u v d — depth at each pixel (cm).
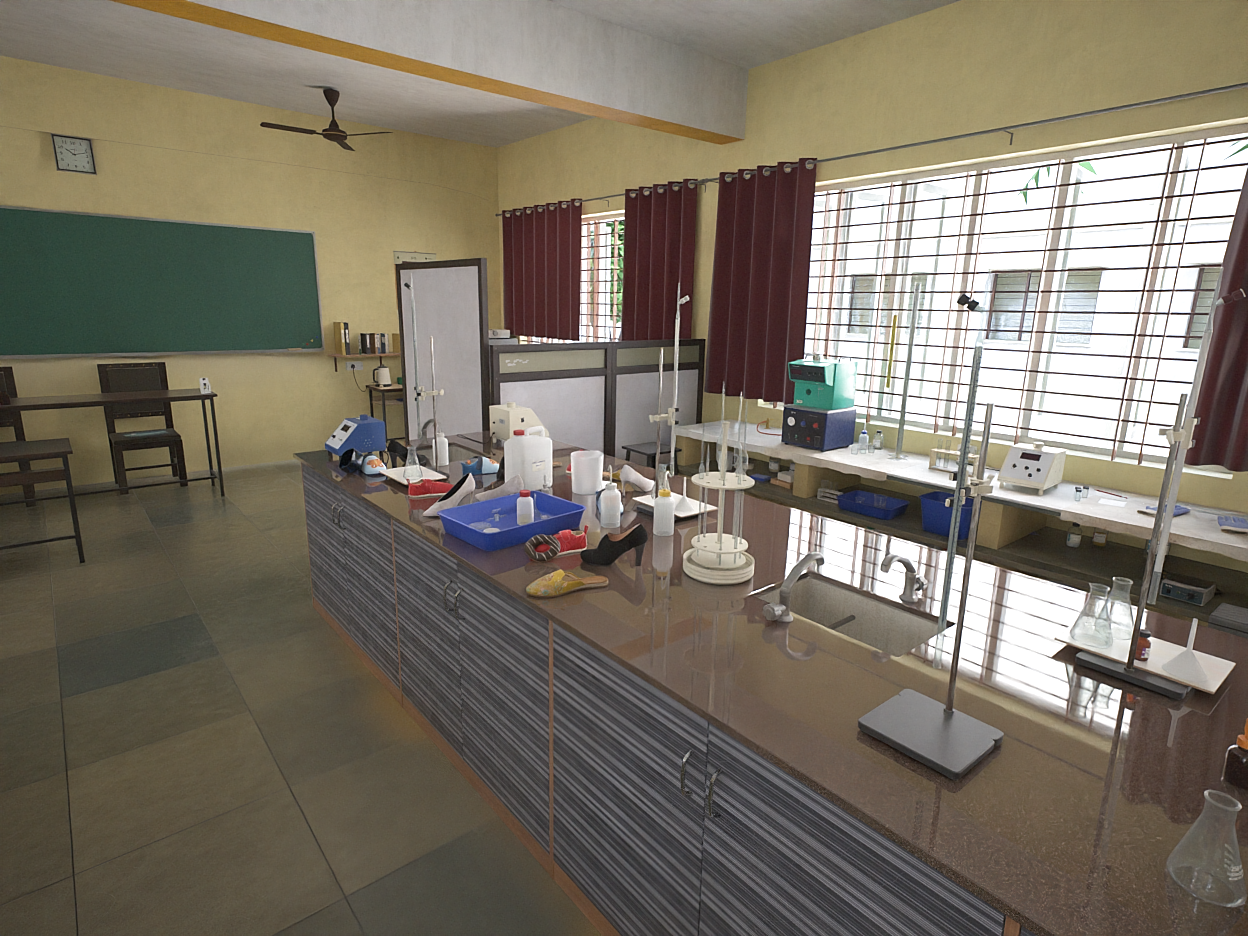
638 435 572.3
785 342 539.1
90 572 440.8
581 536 234.9
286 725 287.0
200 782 253.8
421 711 282.3
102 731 282.8
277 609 391.8
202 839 227.8
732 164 563.4
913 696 148.0
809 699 149.9
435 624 259.6
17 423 591.1
